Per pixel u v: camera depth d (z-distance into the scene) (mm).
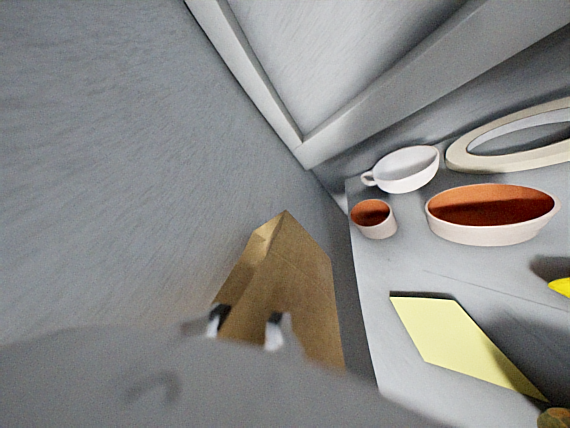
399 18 285
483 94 349
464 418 218
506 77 332
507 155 285
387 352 267
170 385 52
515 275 237
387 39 299
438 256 280
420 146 326
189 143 218
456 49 274
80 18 179
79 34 174
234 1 299
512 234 223
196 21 296
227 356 59
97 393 54
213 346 64
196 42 283
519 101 358
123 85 183
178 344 67
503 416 209
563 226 241
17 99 137
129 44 202
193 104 242
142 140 178
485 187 244
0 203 120
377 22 288
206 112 256
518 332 220
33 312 117
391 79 301
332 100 375
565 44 309
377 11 281
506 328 224
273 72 354
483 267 251
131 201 157
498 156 290
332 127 382
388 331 275
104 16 194
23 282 117
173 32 253
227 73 325
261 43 325
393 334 270
